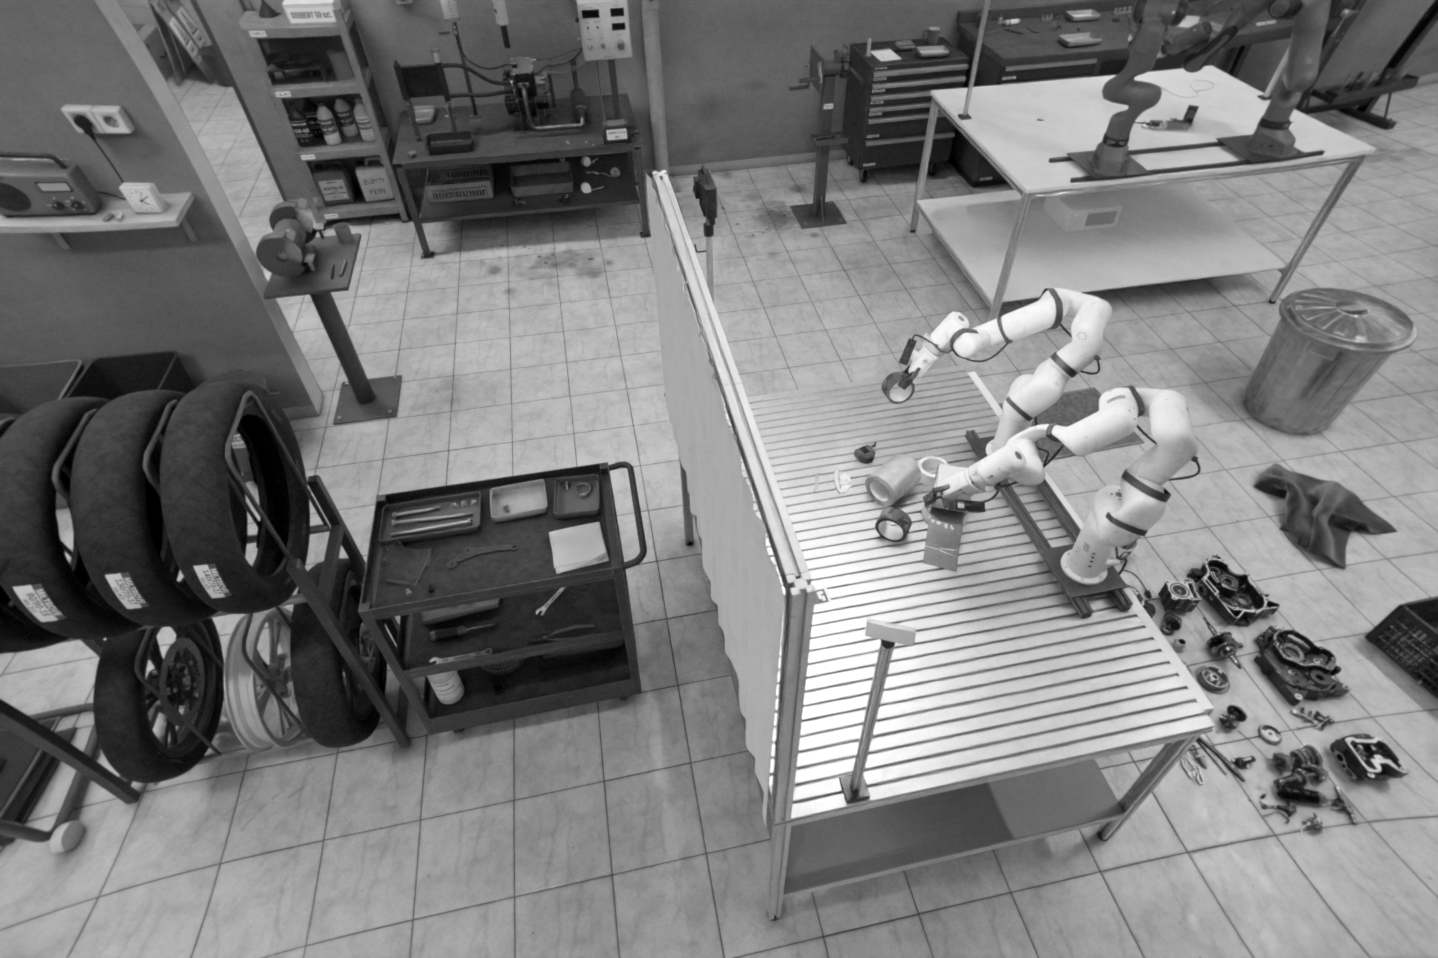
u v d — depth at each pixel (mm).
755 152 6021
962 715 2064
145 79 2961
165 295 3501
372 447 3918
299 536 2345
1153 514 2004
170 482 1834
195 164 3191
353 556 2571
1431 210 5455
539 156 4886
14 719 2299
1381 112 6584
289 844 2602
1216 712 2902
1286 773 2747
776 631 1359
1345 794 2704
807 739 2019
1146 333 4543
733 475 1589
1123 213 5061
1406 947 2428
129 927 2464
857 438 2812
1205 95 4678
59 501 3614
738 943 2388
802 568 1280
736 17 5356
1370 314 3613
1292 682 2924
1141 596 3215
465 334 4586
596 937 2402
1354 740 2737
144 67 2974
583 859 2557
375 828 2633
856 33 5583
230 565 1899
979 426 2852
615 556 2376
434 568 2351
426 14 4993
